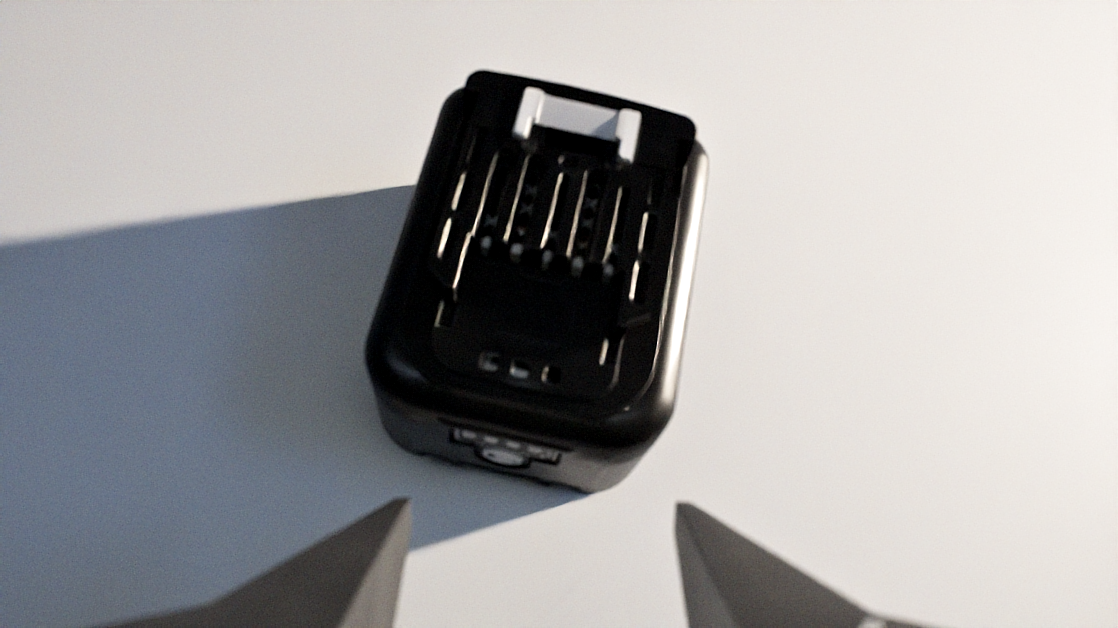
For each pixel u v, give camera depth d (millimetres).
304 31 251
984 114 265
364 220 226
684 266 182
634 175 176
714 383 217
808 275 233
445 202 178
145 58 241
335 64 247
